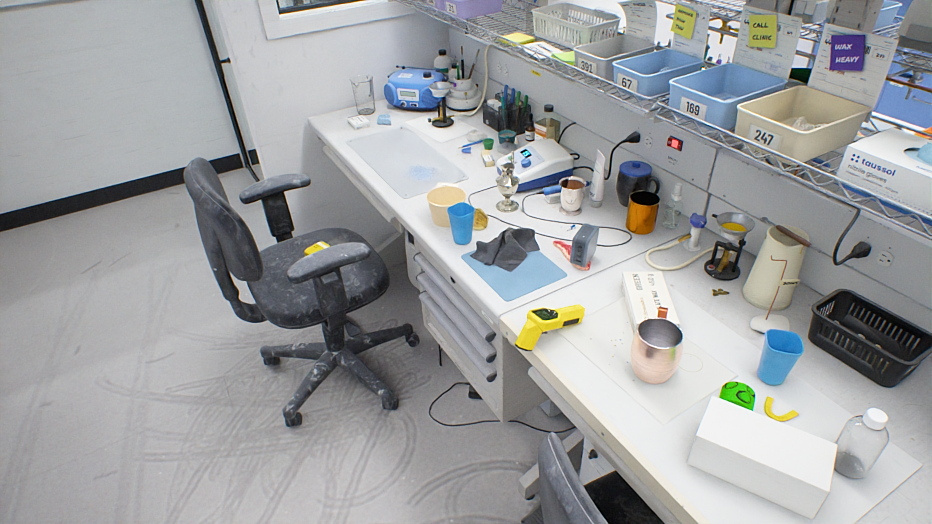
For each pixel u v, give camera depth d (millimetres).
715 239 1553
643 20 1427
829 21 1493
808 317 1303
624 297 1362
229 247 1639
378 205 1921
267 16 2063
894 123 1106
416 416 2168
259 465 2024
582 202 1726
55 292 2840
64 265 3018
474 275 1466
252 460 2041
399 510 1873
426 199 1622
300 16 2121
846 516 929
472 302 1570
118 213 3417
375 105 2384
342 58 2290
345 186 2591
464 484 1938
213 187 1757
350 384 2304
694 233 1491
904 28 1490
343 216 2666
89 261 3039
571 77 1437
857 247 1201
